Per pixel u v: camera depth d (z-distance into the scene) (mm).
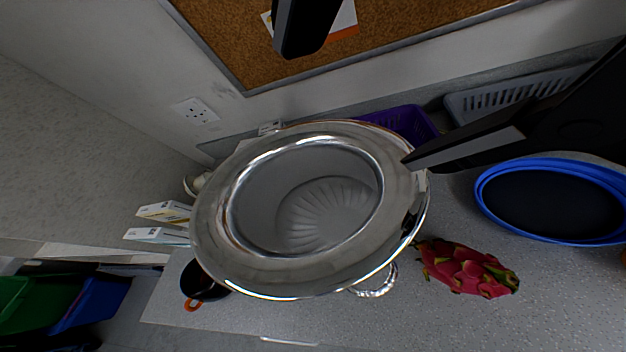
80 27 368
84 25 365
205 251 172
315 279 127
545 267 270
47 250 817
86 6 339
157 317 419
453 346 254
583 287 248
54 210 426
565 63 400
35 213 402
